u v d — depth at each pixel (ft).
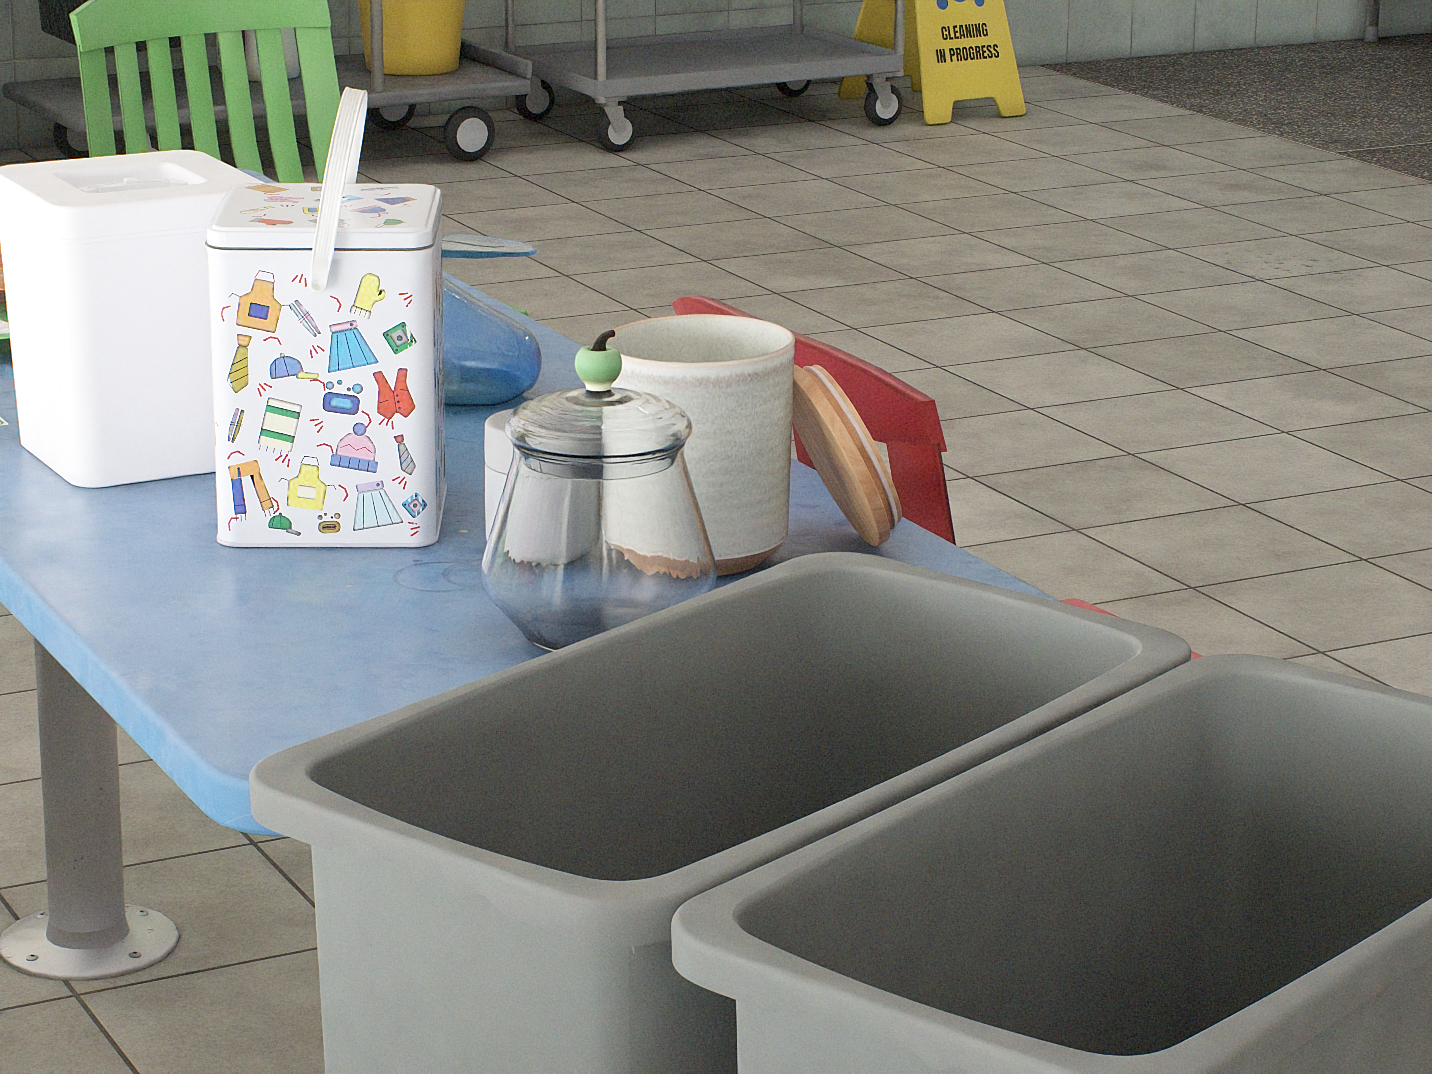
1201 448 17.988
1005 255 22.268
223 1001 11.477
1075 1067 4.686
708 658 6.585
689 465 7.875
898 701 6.808
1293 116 27.055
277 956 11.823
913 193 24.100
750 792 6.762
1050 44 29.192
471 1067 5.555
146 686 7.282
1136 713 6.047
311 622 7.689
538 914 5.272
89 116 14.823
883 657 6.803
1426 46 30.330
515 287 21.278
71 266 8.449
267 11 15.394
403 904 5.560
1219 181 24.606
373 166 24.805
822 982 4.938
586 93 25.226
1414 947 5.155
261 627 7.653
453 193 23.938
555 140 25.809
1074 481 17.387
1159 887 6.216
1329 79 28.677
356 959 5.691
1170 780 6.172
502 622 7.702
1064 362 19.661
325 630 7.638
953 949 5.743
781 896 5.294
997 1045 4.749
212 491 8.643
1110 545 16.373
